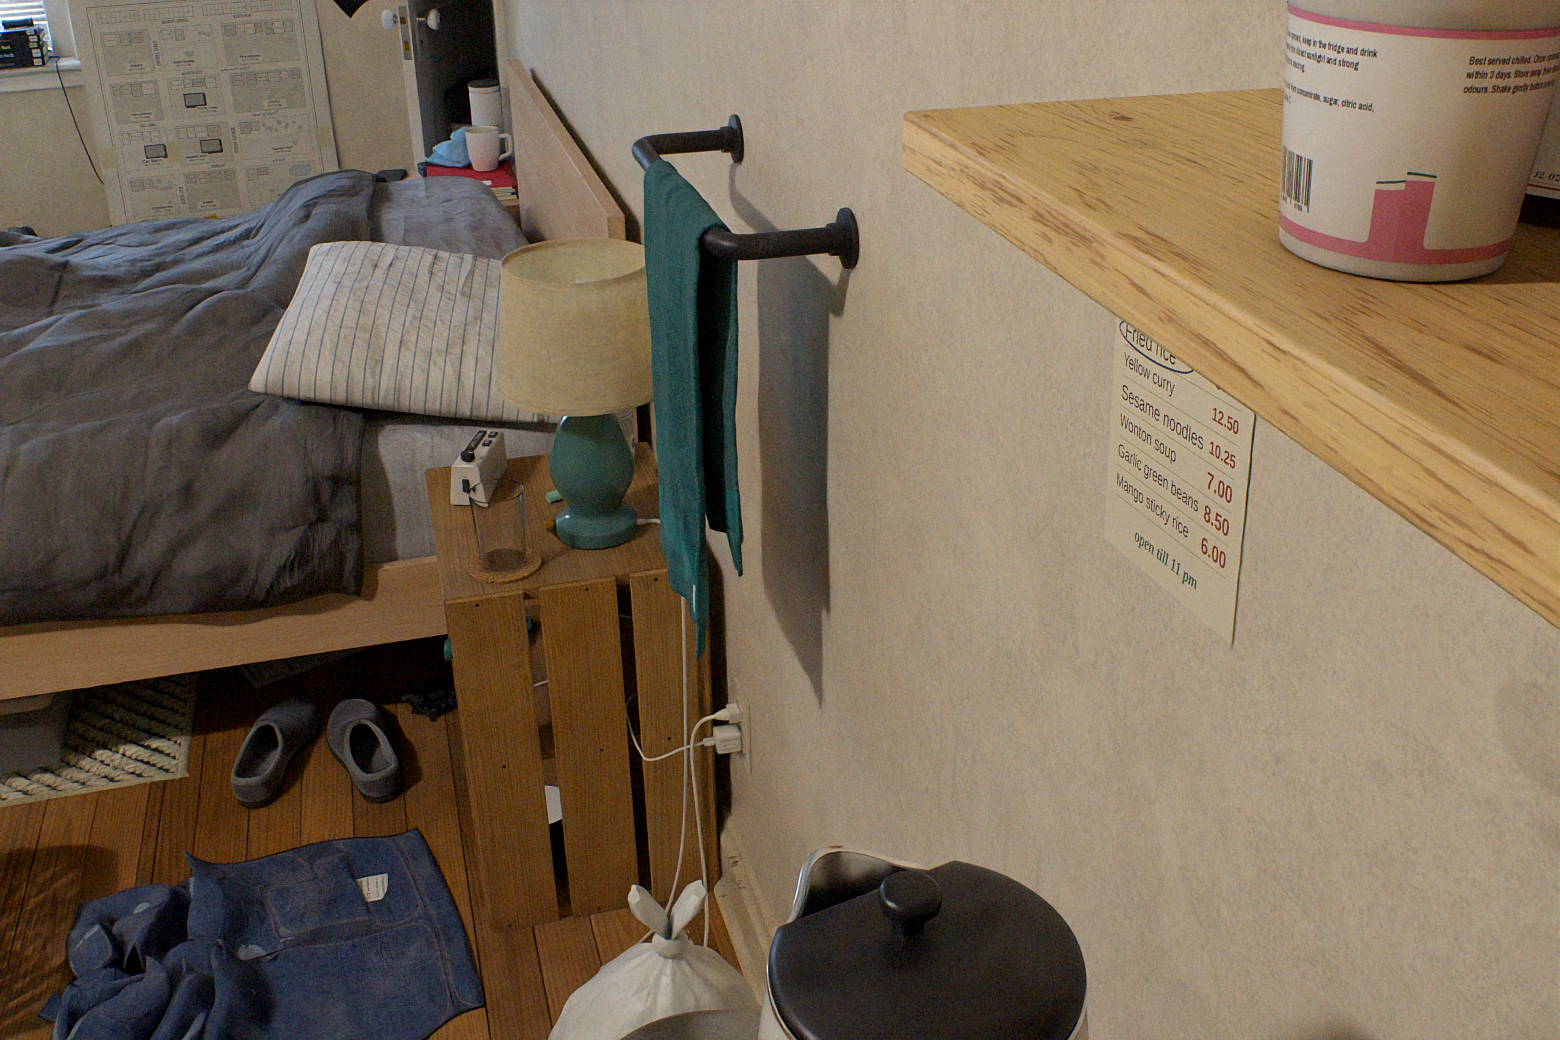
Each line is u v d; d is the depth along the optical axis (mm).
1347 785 657
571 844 2105
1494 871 566
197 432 2248
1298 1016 721
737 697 1992
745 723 1963
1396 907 632
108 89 4723
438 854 2295
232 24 4775
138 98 4765
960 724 1151
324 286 2461
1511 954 562
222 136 4901
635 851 2142
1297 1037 724
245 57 4828
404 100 5059
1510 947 562
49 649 2284
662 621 1984
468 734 1977
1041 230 400
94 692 2708
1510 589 242
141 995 1904
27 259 2806
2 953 2096
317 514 2277
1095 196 393
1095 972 958
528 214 3415
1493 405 265
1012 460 981
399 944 2110
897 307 1163
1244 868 755
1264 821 730
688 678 2036
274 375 2251
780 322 1522
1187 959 830
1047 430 920
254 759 2490
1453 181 313
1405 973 631
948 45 989
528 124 3158
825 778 1598
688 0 1736
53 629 2271
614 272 1978
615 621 1964
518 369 1852
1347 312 310
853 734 1462
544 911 2145
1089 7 791
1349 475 281
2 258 2782
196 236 3174
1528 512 236
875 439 1264
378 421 2404
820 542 1486
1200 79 695
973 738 1127
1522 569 239
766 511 1699
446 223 2967
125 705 2668
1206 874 795
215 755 2527
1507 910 562
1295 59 326
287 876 2239
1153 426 786
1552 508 231
